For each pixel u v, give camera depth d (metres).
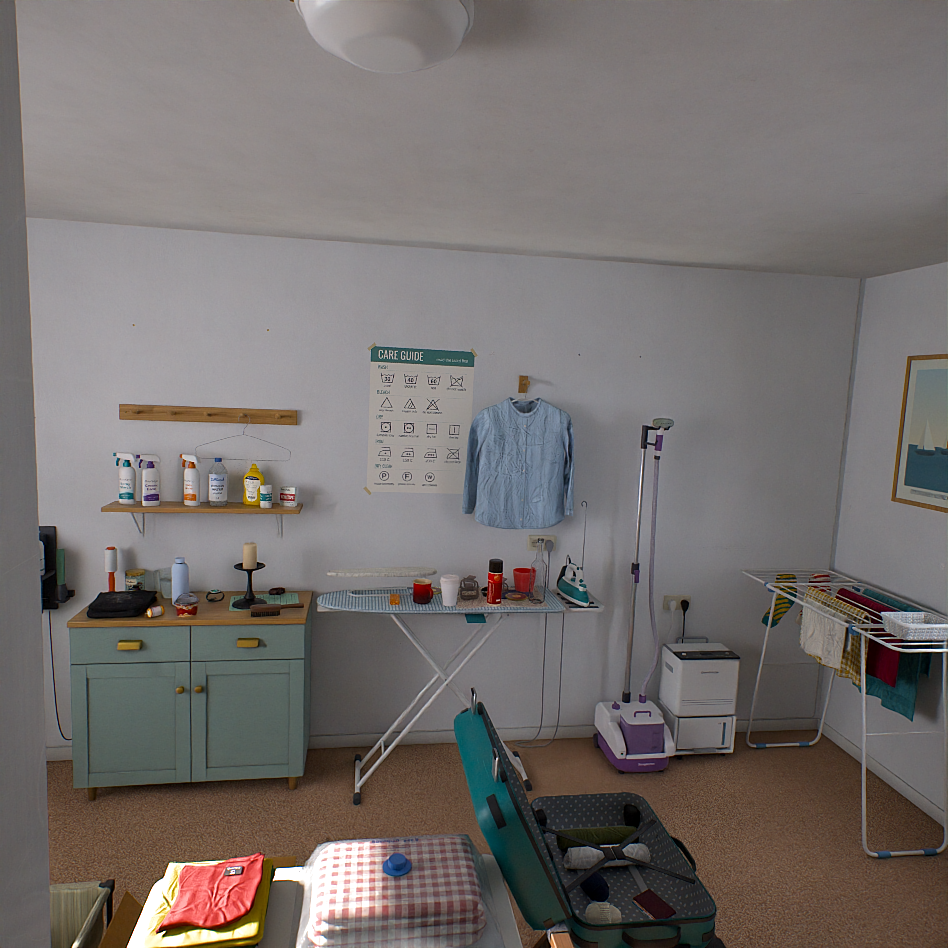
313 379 3.349
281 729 3.122
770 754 3.717
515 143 1.869
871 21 1.211
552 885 1.631
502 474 3.448
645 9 1.196
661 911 1.828
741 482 3.763
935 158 1.869
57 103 1.740
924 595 3.295
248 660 3.055
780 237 2.841
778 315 3.673
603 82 1.481
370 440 3.427
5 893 0.219
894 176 2.027
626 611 3.757
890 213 2.424
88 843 2.808
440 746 3.648
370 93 1.587
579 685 3.770
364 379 3.386
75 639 2.929
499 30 1.284
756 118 1.641
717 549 3.793
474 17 1.243
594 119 1.683
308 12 1.153
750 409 3.717
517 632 3.677
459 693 3.287
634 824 2.184
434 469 3.494
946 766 2.977
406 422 3.443
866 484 3.682
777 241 2.915
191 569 3.376
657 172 2.066
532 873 1.622
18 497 0.220
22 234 0.220
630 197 2.341
